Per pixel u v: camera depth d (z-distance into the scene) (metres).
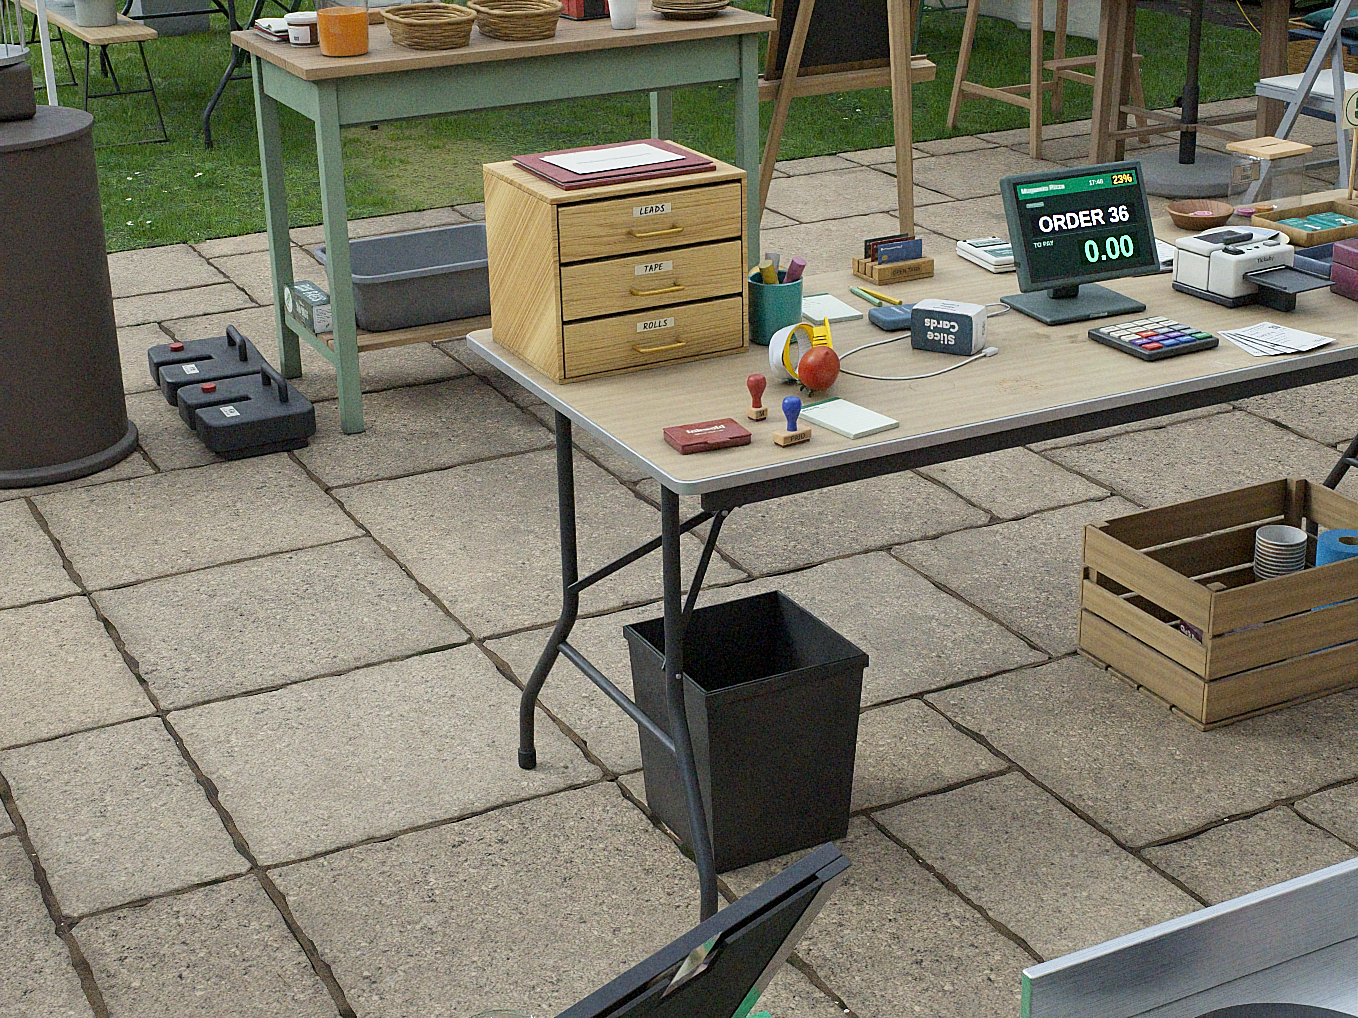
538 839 3.347
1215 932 1.471
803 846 3.298
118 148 8.123
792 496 4.677
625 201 3.009
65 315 4.754
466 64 4.949
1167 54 9.546
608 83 5.130
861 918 3.120
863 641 3.987
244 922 3.144
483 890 3.212
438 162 7.819
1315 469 4.761
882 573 4.278
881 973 2.990
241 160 7.891
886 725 3.676
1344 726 3.639
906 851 3.291
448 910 3.163
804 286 3.505
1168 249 3.653
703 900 2.985
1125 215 3.318
